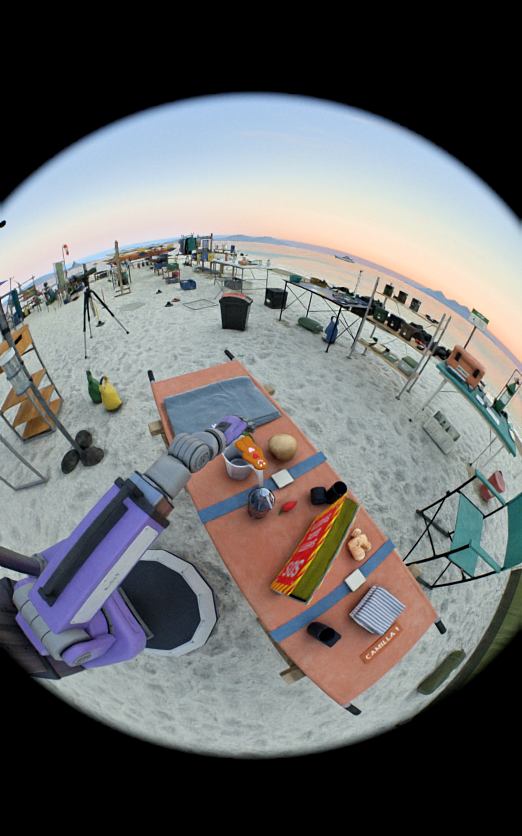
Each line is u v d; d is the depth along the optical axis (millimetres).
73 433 1419
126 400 1726
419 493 1345
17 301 481
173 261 9748
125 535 242
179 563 802
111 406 1555
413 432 1802
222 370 1235
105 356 2204
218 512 697
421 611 408
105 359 2159
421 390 2380
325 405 1905
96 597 184
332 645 356
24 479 1026
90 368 2030
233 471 732
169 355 2241
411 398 2199
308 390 2022
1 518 711
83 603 156
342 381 2201
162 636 516
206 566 974
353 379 2260
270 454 884
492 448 1802
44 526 865
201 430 905
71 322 3189
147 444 1454
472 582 706
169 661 531
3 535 632
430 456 1611
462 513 772
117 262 3497
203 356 2260
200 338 2546
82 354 2247
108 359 2159
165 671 470
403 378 2497
